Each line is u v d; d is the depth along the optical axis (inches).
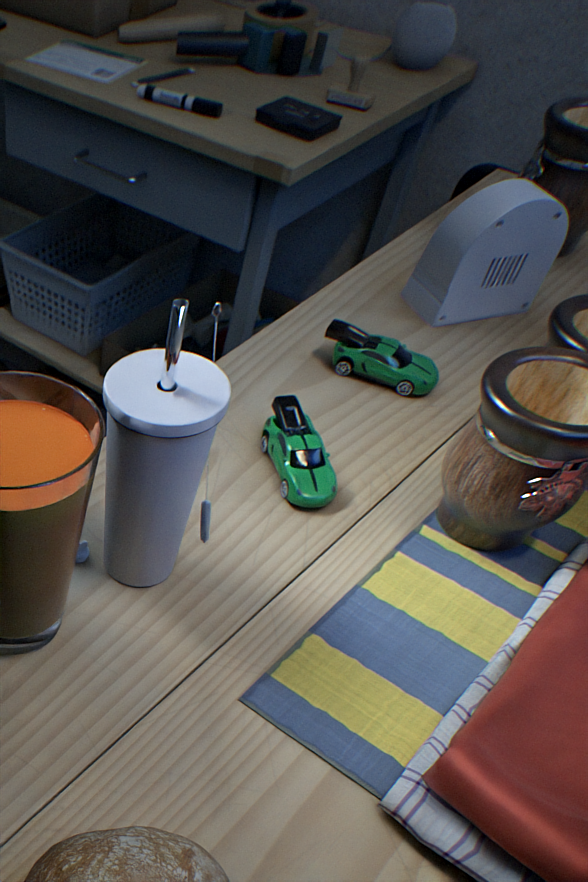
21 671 19.09
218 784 17.24
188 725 18.11
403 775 16.42
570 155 26.50
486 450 18.92
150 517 18.33
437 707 18.14
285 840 16.47
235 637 19.52
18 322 71.14
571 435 17.27
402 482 22.55
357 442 23.56
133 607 20.14
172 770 17.46
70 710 18.42
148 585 20.41
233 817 16.79
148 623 19.83
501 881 15.13
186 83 49.19
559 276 28.44
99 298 63.75
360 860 16.18
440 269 25.92
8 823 16.83
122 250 74.40
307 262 65.56
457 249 25.10
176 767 17.50
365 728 17.87
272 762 17.51
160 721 18.19
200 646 19.38
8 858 16.39
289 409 22.79
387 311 27.44
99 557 21.15
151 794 17.14
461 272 25.35
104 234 78.85
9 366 78.58
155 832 14.59
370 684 18.55
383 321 27.10
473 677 18.59
